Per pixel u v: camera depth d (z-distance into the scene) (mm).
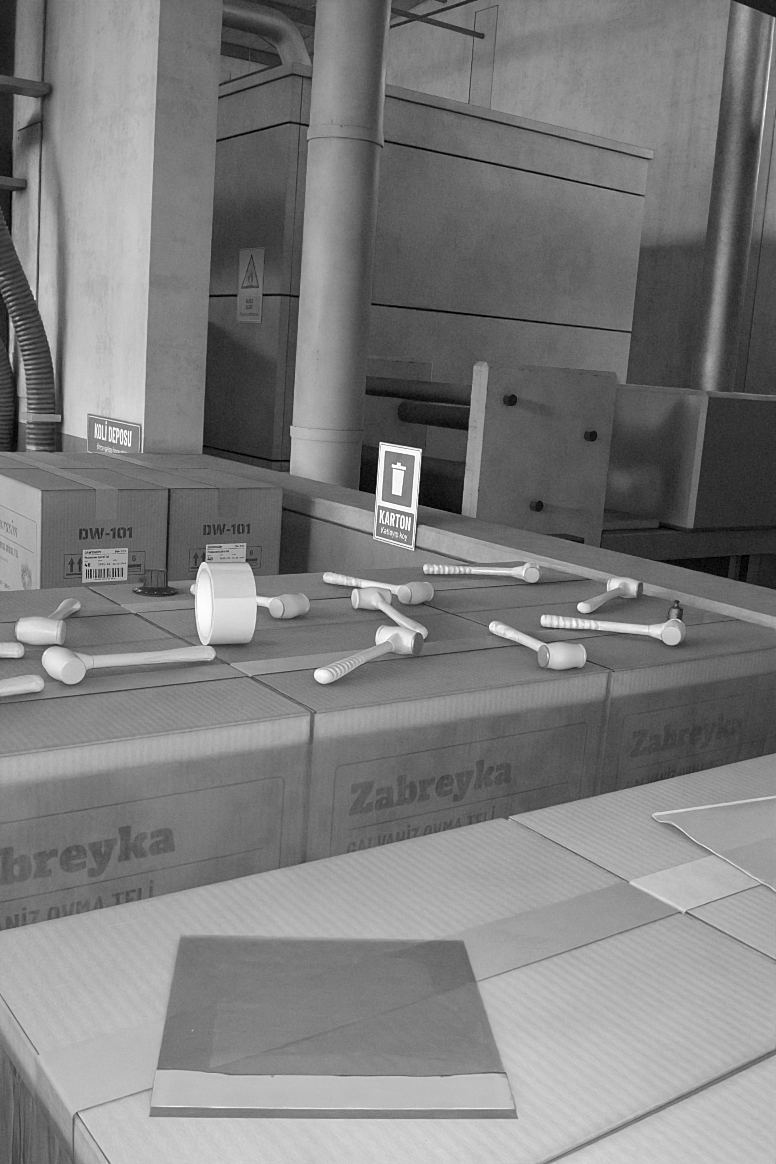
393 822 1164
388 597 1524
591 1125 504
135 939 638
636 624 1464
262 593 1586
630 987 624
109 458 2986
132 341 3475
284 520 2781
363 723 1115
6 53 4344
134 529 2412
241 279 6517
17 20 4222
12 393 4376
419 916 690
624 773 1358
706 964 654
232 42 15154
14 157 4315
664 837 835
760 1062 560
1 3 4372
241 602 1252
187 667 1194
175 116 3295
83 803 958
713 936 688
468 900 715
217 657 1244
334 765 1105
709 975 642
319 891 713
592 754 1321
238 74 15541
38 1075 522
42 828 940
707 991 624
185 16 3249
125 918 661
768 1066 556
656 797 915
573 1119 507
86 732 972
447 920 687
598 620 1565
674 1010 603
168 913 671
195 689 1119
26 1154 553
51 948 621
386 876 741
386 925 676
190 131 3331
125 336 3517
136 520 2410
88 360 3783
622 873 770
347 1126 492
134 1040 541
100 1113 488
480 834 819
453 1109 509
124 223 3479
